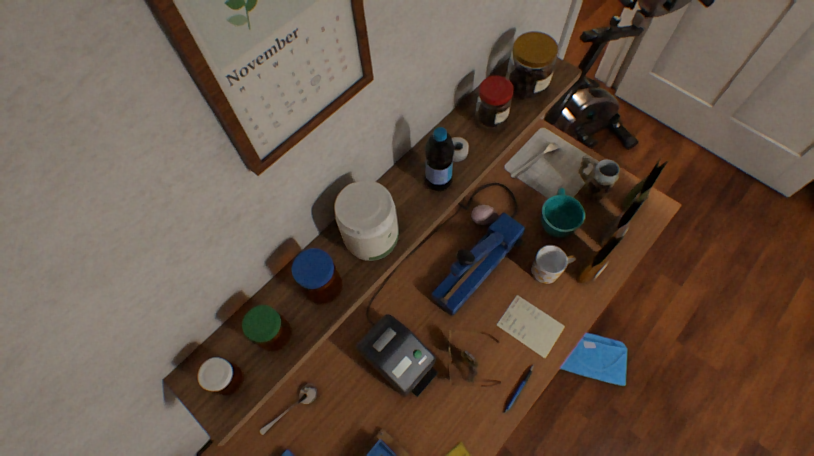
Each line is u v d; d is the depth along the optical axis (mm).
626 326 2045
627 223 1201
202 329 841
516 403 1173
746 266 2146
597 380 1950
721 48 2052
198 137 572
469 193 1449
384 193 844
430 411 1173
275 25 543
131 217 568
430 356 1158
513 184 1457
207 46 492
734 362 1961
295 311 886
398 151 1007
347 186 852
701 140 2415
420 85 908
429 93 955
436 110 1027
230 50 517
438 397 1187
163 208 598
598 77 2663
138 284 647
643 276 2143
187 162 582
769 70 1961
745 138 2237
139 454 943
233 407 814
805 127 2024
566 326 1254
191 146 572
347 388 1205
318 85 663
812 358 1957
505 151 1043
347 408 1183
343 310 883
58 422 694
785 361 1955
